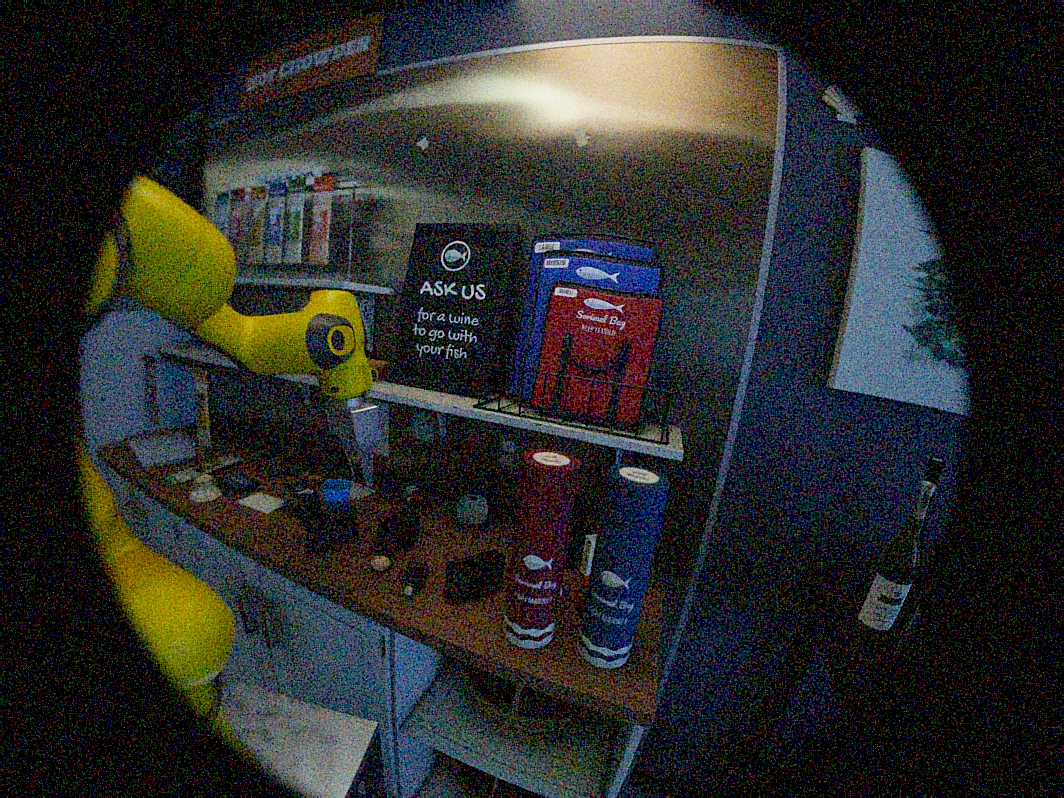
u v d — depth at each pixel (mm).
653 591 827
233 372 1117
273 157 1209
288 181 1058
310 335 547
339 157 1114
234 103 1251
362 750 516
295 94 1124
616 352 811
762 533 881
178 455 1150
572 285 859
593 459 995
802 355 795
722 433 878
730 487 892
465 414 849
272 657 910
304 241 1211
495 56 905
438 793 967
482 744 798
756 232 785
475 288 977
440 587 773
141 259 287
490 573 756
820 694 877
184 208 321
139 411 1283
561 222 925
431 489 1189
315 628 806
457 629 669
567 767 760
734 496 892
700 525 928
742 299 818
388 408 1191
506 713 785
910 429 734
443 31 940
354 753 508
